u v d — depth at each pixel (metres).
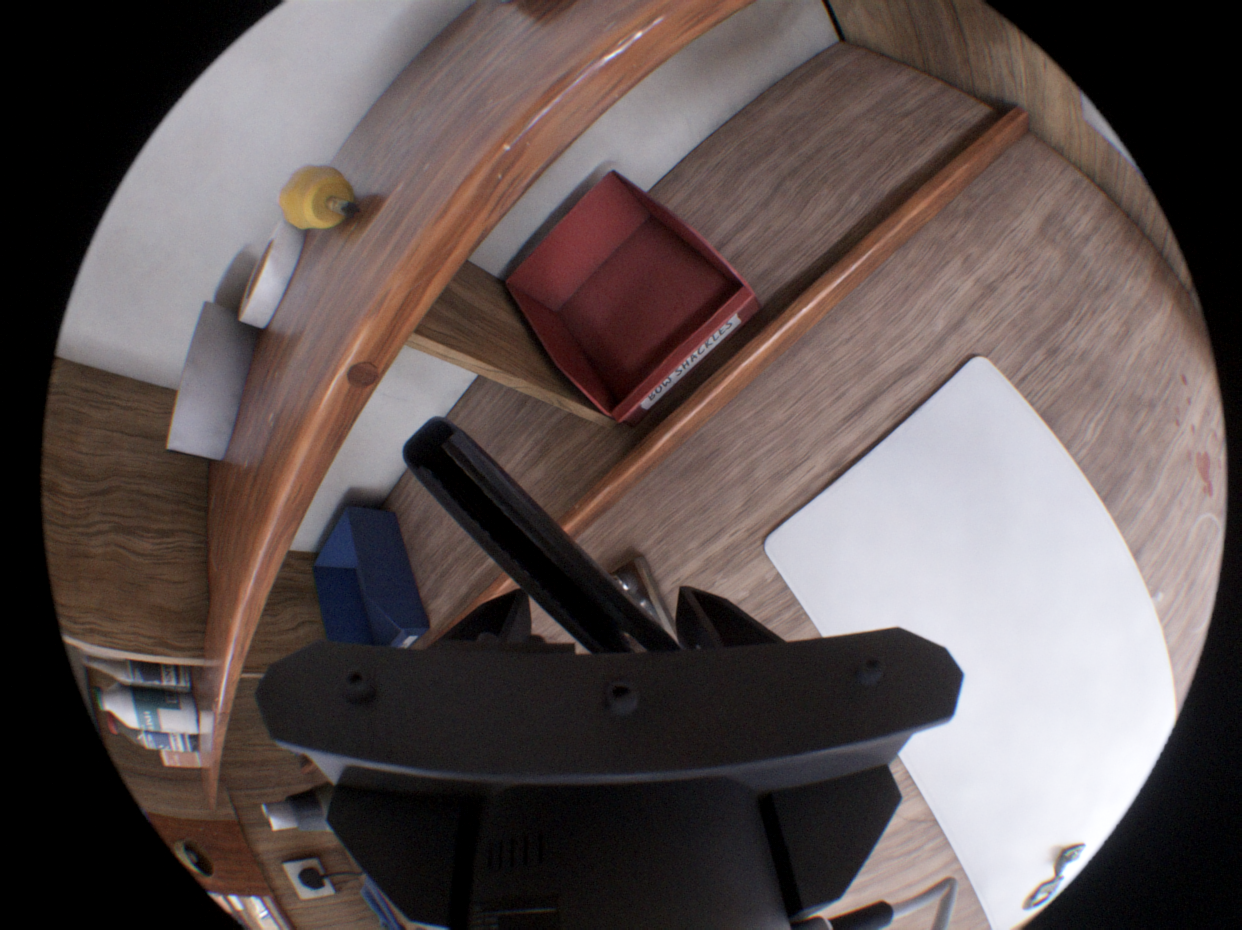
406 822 0.064
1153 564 0.160
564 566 0.114
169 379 0.286
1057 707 0.185
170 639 0.195
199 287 0.254
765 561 0.316
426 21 0.197
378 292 0.093
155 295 0.223
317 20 0.141
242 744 0.610
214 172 0.191
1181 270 0.120
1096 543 0.190
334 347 0.103
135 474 0.225
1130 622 0.163
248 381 0.227
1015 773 0.189
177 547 0.237
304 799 0.373
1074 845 0.129
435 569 0.512
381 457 0.537
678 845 0.054
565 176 0.376
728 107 0.377
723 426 0.349
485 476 0.113
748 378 0.332
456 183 0.083
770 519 0.319
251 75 0.145
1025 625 0.211
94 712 0.277
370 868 0.053
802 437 0.315
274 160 0.222
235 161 0.199
